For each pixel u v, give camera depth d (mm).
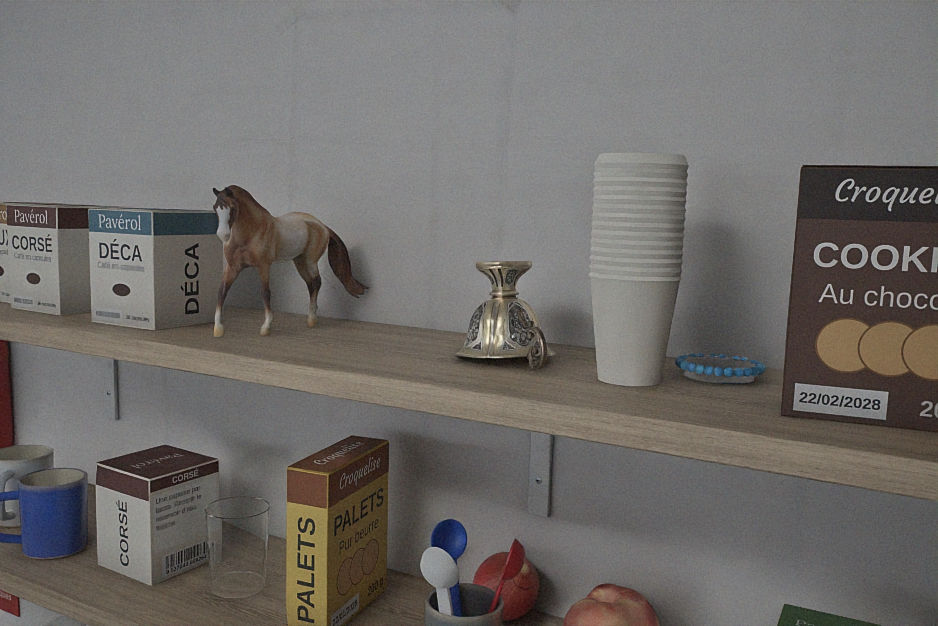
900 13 722
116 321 938
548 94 885
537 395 656
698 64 808
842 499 784
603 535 906
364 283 1027
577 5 860
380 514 964
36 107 1297
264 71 1070
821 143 762
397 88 976
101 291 944
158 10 1150
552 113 885
